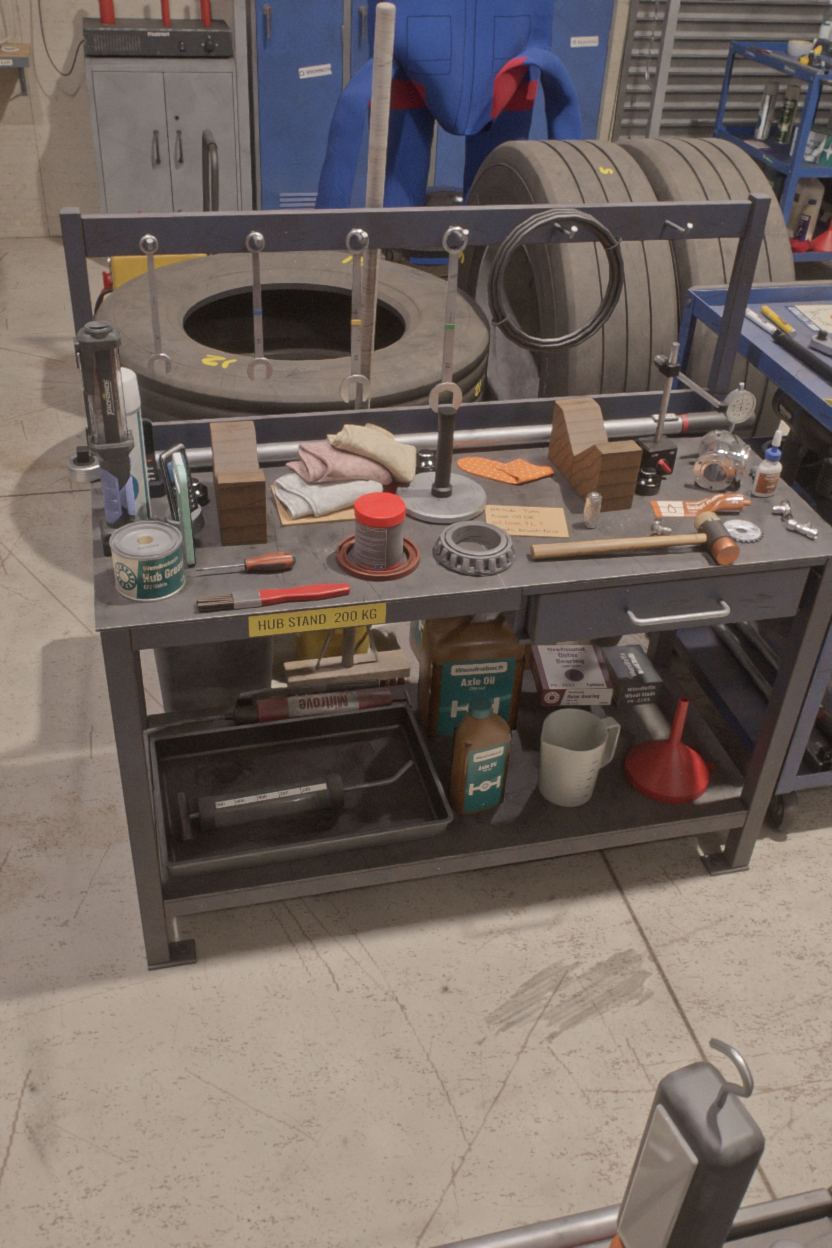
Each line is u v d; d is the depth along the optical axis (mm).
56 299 4531
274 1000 1946
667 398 1908
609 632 1785
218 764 2162
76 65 4770
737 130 5312
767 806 2141
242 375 2542
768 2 5375
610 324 2609
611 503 1859
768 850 2286
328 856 1993
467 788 2049
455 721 2239
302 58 4555
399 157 3326
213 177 3238
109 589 1618
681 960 2056
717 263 2672
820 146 4895
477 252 3196
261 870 1960
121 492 1641
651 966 2042
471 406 2036
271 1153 1727
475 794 2064
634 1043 1912
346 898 2134
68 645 2719
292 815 2064
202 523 1763
